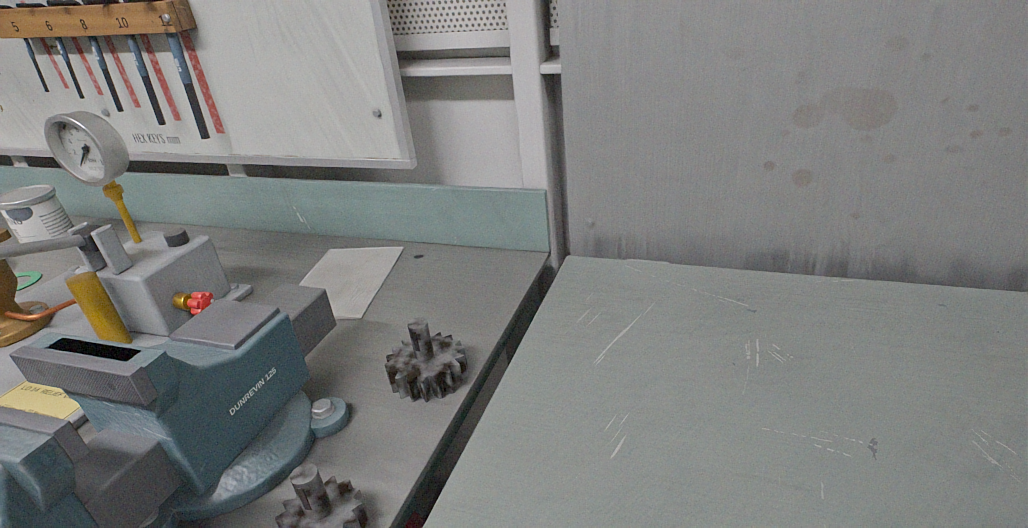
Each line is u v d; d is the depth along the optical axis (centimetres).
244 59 86.8
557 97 85.7
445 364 64.4
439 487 125.6
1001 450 50.4
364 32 78.7
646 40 71.0
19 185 122.2
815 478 49.5
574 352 66.8
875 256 76.0
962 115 65.0
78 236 70.4
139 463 47.6
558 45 81.8
